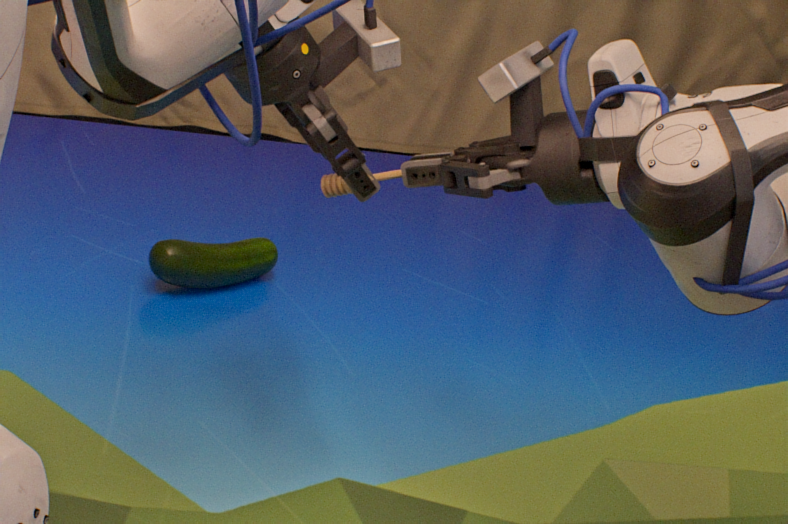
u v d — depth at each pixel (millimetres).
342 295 1954
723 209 1299
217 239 2003
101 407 1682
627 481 1760
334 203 2137
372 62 1493
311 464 1674
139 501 1573
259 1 1328
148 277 1902
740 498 1776
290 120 1517
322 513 1613
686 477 1788
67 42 1310
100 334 1788
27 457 947
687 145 1307
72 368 1727
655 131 1327
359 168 1528
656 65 2312
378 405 1783
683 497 1757
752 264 1359
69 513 1539
